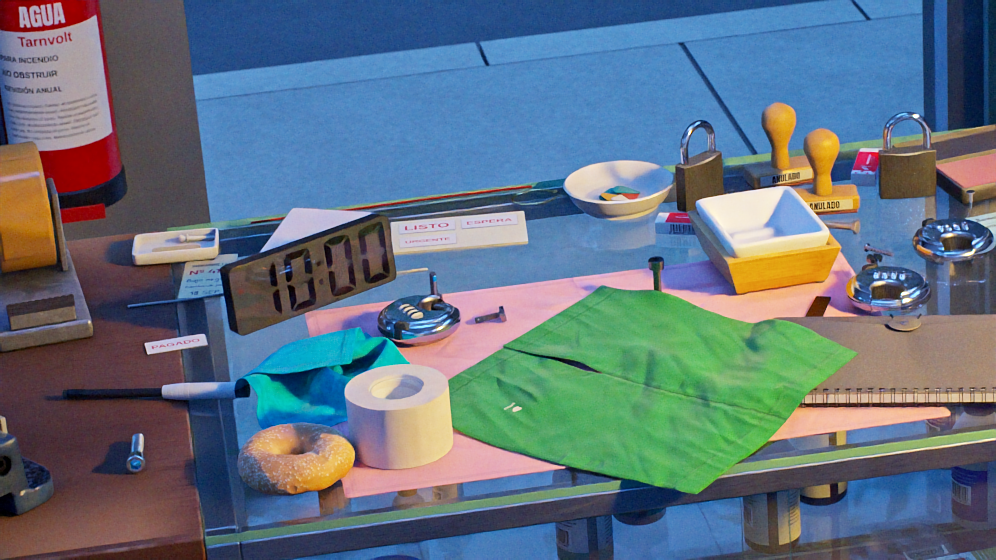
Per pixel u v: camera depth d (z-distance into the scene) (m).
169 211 3.875
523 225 2.537
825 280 2.384
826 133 2.491
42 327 2.372
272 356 2.272
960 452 2.122
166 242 2.555
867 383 2.174
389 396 2.164
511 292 2.408
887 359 2.210
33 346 2.375
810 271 2.366
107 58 3.674
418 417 2.112
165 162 3.846
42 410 2.266
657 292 2.358
